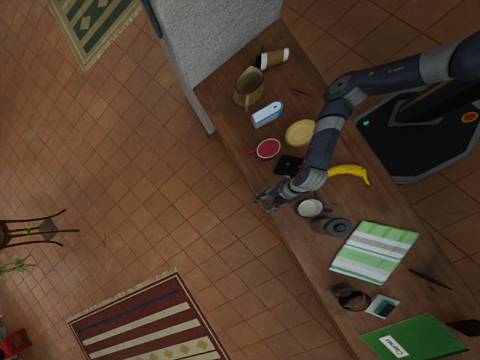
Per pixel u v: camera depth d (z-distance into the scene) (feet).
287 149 3.593
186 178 7.249
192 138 6.996
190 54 3.321
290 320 6.441
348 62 5.184
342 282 3.503
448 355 3.066
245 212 6.596
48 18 8.879
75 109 8.879
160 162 7.576
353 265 3.383
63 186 9.721
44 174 10.147
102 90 8.213
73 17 8.344
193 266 7.542
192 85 4.048
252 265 6.703
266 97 3.626
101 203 8.922
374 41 4.953
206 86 4.007
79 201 9.425
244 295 6.923
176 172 7.378
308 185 2.715
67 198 9.709
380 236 3.204
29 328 12.260
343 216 3.390
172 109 7.155
